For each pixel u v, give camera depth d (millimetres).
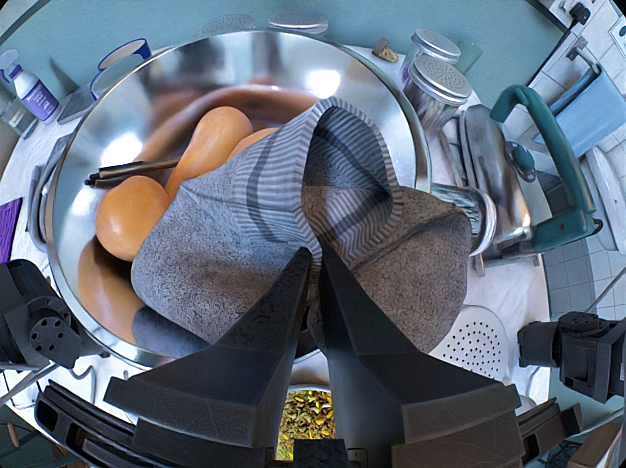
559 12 123
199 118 226
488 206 180
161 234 126
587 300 640
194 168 190
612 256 500
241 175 83
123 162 175
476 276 235
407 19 292
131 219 120
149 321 112
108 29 216
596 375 75
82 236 122
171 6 228
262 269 136
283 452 138
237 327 52
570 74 260
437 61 188
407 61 254
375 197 97
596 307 572
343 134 87
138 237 125
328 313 76
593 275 618
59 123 257
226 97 221
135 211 122
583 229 117
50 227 98
